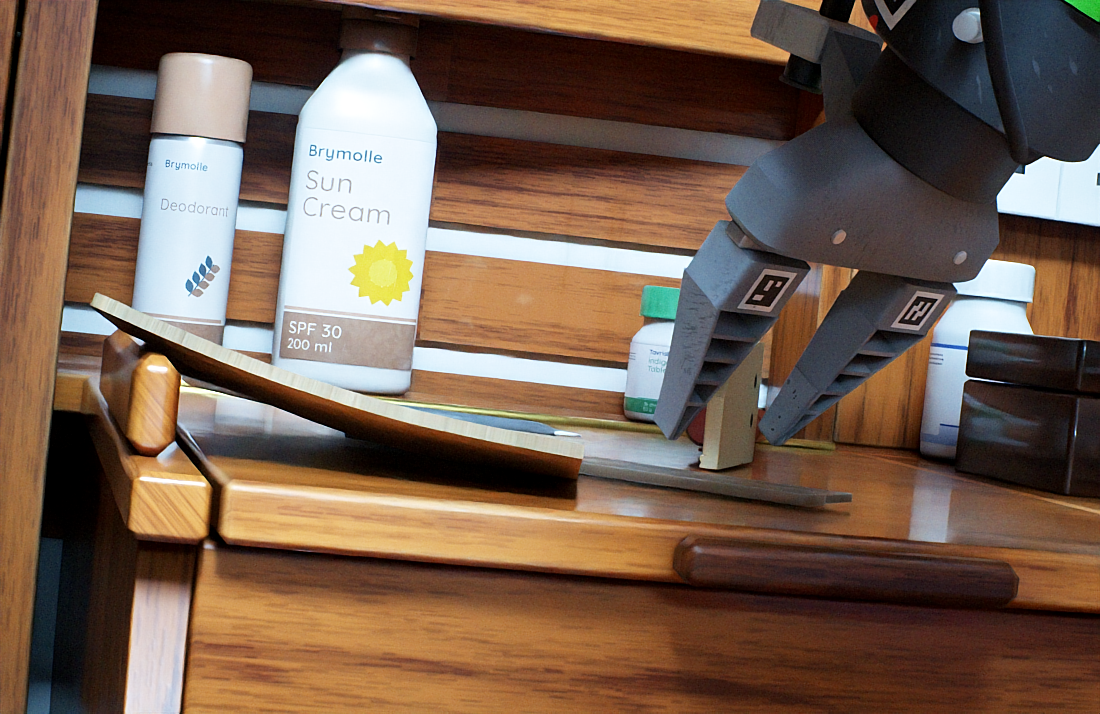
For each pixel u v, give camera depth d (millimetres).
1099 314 1207
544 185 1235
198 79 1124
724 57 1160
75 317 1227
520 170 1235
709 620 636
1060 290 1200
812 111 1208
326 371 1141
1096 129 767
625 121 1235
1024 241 1194
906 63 759
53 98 841
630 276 1237
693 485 724
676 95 1235
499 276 1236
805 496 707
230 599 605
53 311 845
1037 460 960
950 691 654
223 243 1138
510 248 1242
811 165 781
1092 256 1204
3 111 837
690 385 827
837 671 646
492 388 1238
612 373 1244
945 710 654
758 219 780
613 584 629
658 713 634
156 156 1132
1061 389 948
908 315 864
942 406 1103
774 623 641
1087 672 664
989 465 1004
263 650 608
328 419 692
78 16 841
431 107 1238
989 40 712
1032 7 734
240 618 606
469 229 1241
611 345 1238
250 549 607
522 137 1240
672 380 837
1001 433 995
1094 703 666
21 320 842
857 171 779
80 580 943
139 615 601
